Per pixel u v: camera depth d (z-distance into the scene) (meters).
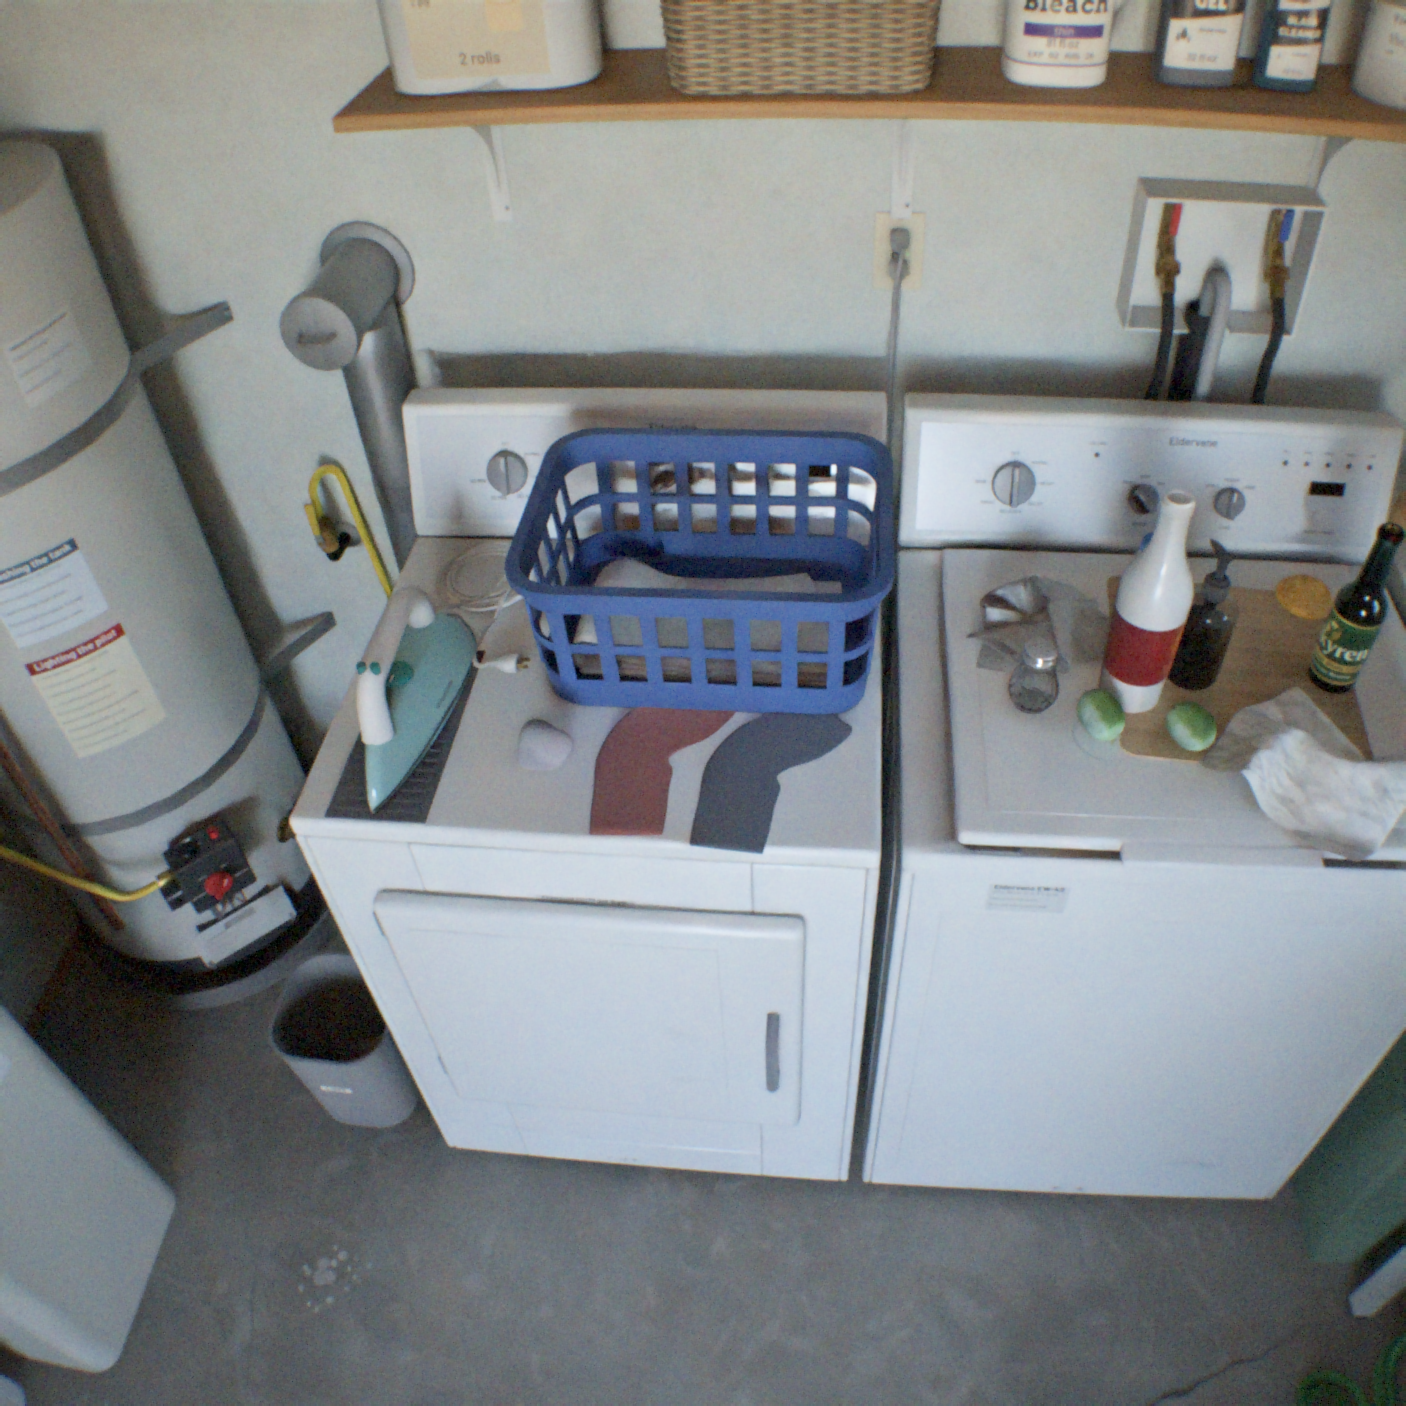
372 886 1.403
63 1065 2.112
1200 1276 1.748
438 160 1.561
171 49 1.473
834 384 1.748
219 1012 2.189
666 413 1.588
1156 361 1.524
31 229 1.353
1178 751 1.302
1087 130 1.440
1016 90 1.245
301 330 1.536
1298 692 1.321
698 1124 1.773
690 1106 1.658
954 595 1.521
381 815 1.324
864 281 1.626
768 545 1.597
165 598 1.729
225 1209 1.907
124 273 1.725
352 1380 1.704
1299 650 1.410
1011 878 1.261
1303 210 1.466
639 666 1.448
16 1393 1.639
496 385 1.811
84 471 1.527
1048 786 1.281
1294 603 1.440
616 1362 1.714
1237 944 1.304
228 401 1.878
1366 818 1.198
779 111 1.247
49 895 2.253
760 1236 1.846
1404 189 1.429
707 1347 1.725
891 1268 1.797
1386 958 1.298
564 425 1.608
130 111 1.539
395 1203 1.910
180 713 1.823
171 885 1.926
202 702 1.859
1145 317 1.569
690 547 1.613
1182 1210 1.828
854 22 1.190
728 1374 1.695
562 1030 1.537
